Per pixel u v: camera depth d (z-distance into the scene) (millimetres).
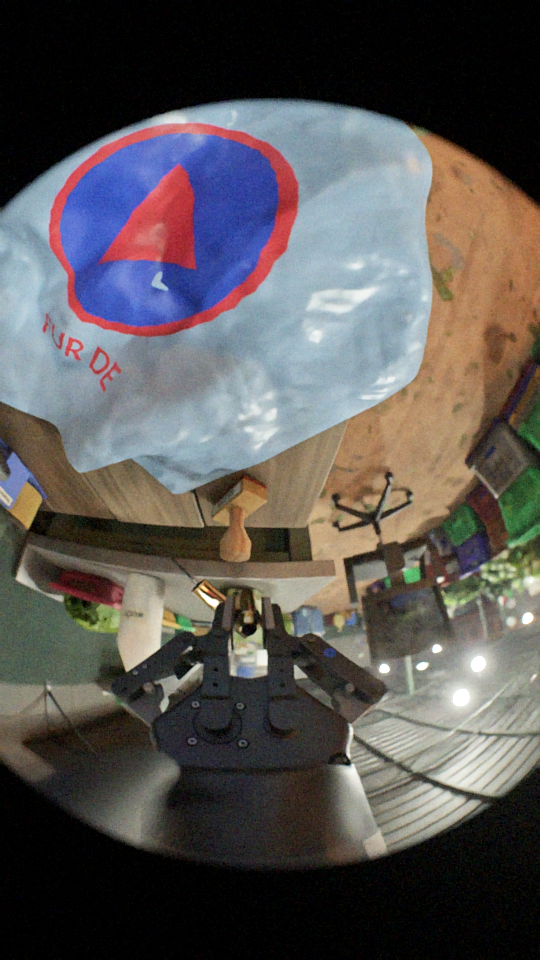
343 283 67
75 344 78
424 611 866
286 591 371
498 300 386
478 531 1530
